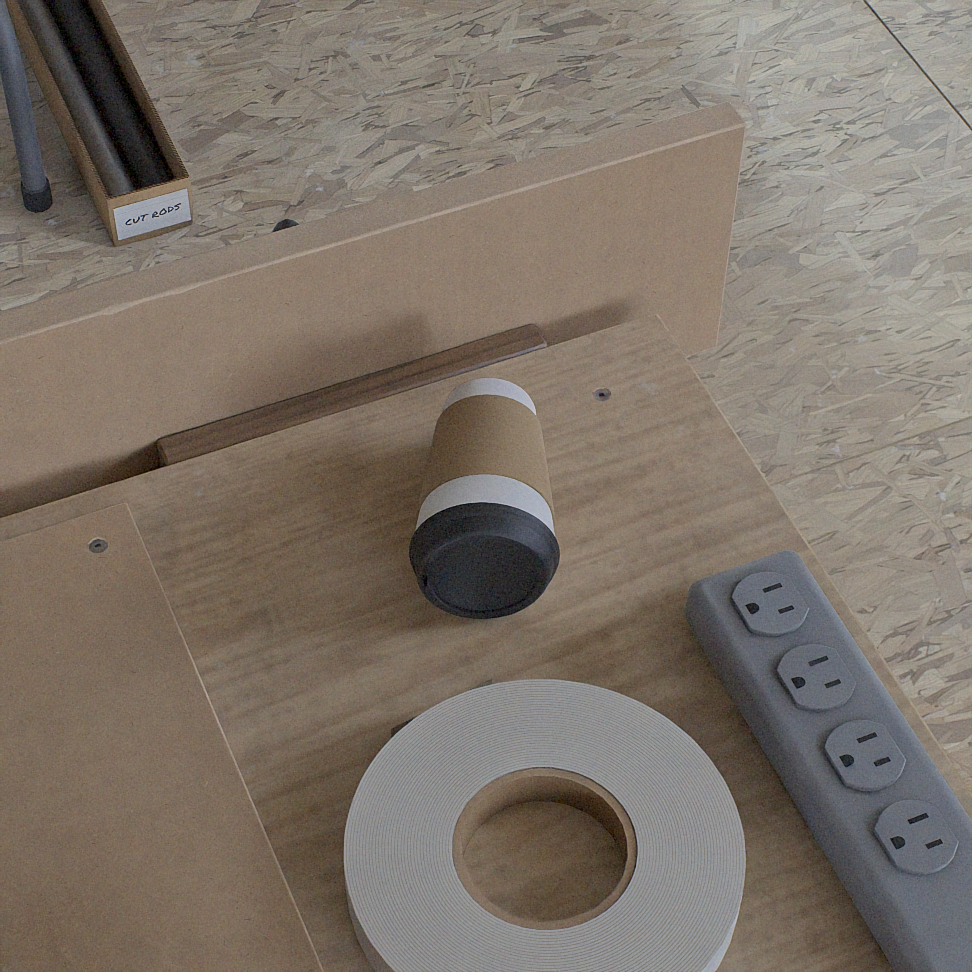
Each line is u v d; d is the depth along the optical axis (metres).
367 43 2.579
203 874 0.922
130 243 2.371
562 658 0.998
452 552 0.972
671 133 1.079
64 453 1.059
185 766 0.955
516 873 0.929
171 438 1.077
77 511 1.048
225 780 0.951
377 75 2.544
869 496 2.162
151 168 2.391
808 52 2.575
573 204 1.076
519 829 0.942
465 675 0.991
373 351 1.095
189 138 2.475
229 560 1.030
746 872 0.930
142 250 2.365
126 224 2.345
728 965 0.904
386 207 1.045
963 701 2.014
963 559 2.115
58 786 0.948
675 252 1.134
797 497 2.161
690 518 1.048
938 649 2.050
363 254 1.042
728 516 1.049
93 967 0.895
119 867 0.924
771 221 2.400
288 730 0.973
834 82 2.543
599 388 1.100
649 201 1.096
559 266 1.105
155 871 0.923
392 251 1.048
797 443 2.204
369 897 0.897
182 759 0.957
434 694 0.985
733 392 2.245
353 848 0.911
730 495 1.057
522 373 1.105
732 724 0.976
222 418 1.087
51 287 2.329
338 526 1.044
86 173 2.382
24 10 2.563
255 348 1.059
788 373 2.262
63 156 2.455
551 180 1.058
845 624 1.011
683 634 1.006
